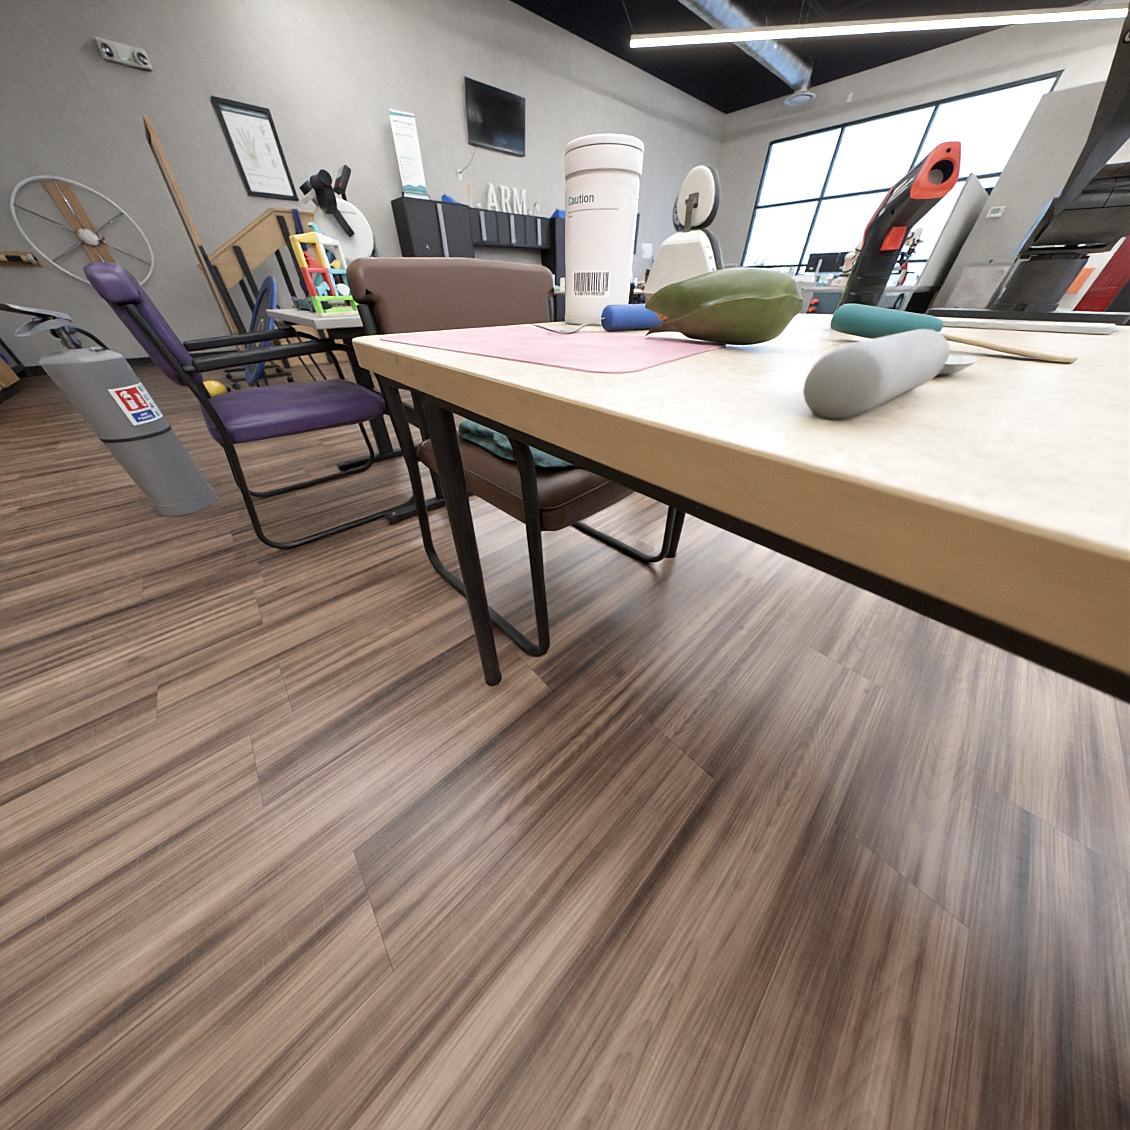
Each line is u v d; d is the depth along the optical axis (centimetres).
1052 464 11.9
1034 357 27.8
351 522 142.5
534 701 82.6
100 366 121.2
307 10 408.4
